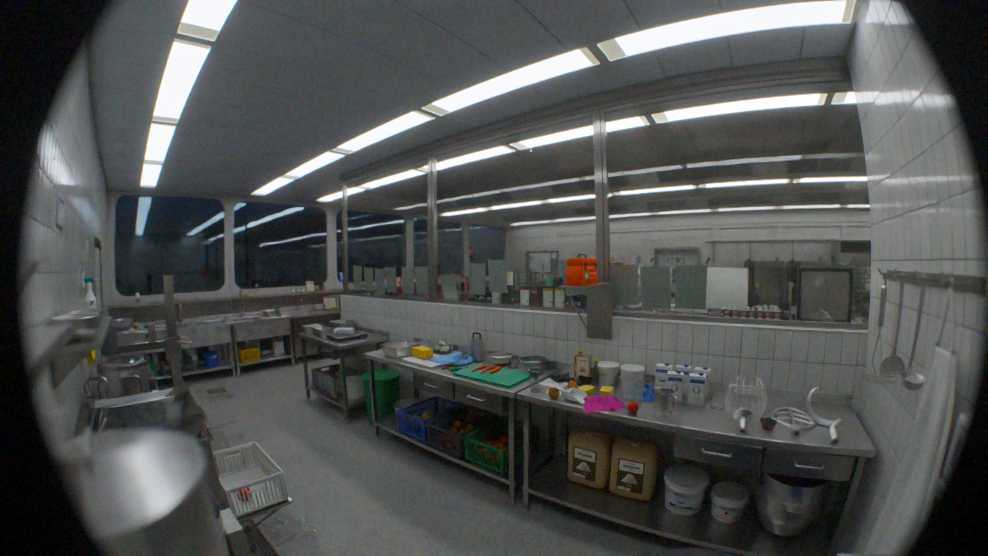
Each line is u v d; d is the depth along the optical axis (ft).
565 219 33.619
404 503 7.902
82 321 3.321
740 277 16.384
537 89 8.227
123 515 0.907
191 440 1.689
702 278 7.474
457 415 10.979
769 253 25.258
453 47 6.359
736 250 26.794
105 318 5.394
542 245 37.653
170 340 9.547
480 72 7.382
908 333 3.486
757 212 25.465
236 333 16.737
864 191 18.481
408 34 5.826
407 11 5.162
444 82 7.785
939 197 2.543
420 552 6.278
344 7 4.846
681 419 5.864
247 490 5.724
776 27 4.779
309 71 6.704
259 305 19.668
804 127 10.807
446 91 8.244
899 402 3.506
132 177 11.572
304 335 13.740
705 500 6.590
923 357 2.956
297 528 6.558
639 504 6.771
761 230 25.529
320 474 8.855
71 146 4.047
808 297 13.292
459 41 6.163
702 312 17.212
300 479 8.493
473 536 6.827
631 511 6.568
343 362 12.209
